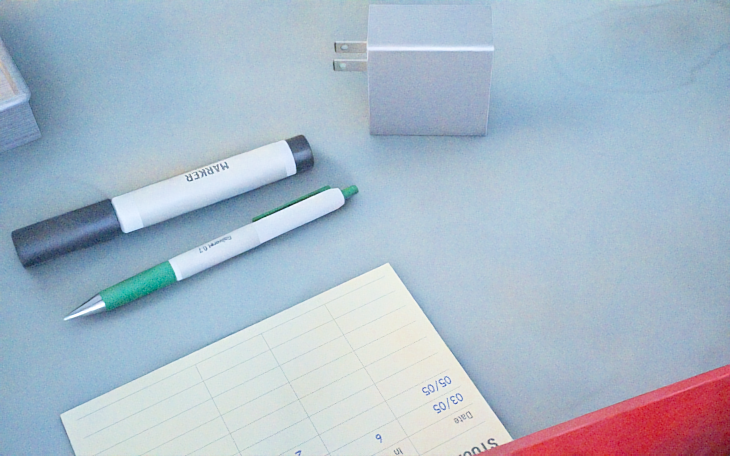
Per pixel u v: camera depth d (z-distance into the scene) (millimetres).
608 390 432
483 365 441
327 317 455
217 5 591
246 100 543
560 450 347
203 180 487
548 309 458
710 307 457
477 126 517
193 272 469
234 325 456
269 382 436
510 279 468
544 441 337
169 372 440
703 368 438
